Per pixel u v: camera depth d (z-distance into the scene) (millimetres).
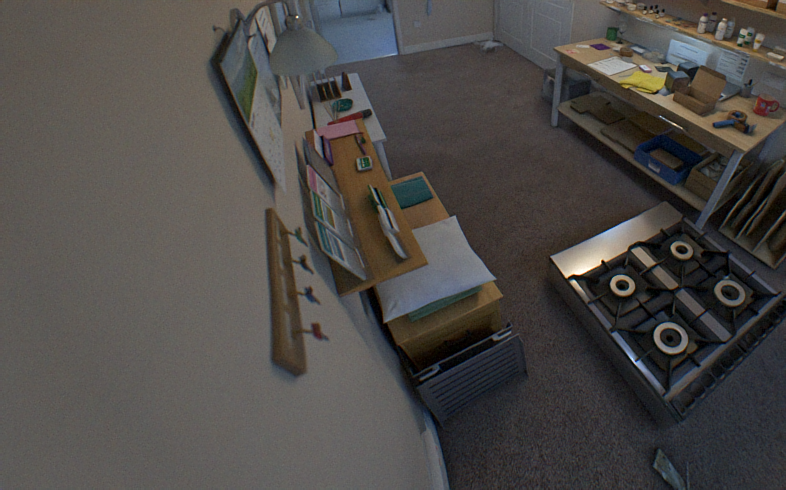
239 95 499
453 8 4582
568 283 1485
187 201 273
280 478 268
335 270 796
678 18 2436
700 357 1119
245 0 807
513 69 4198
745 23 2110
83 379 157
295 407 312
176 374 198
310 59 730
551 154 2763
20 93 159
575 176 2534
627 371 1174
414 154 2653
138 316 184
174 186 261
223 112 460
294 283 442
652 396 1045
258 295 337
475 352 1159
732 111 1863
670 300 1374
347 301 802
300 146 1122
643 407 1126
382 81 3735
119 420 168
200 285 244
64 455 150
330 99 1975
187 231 255
